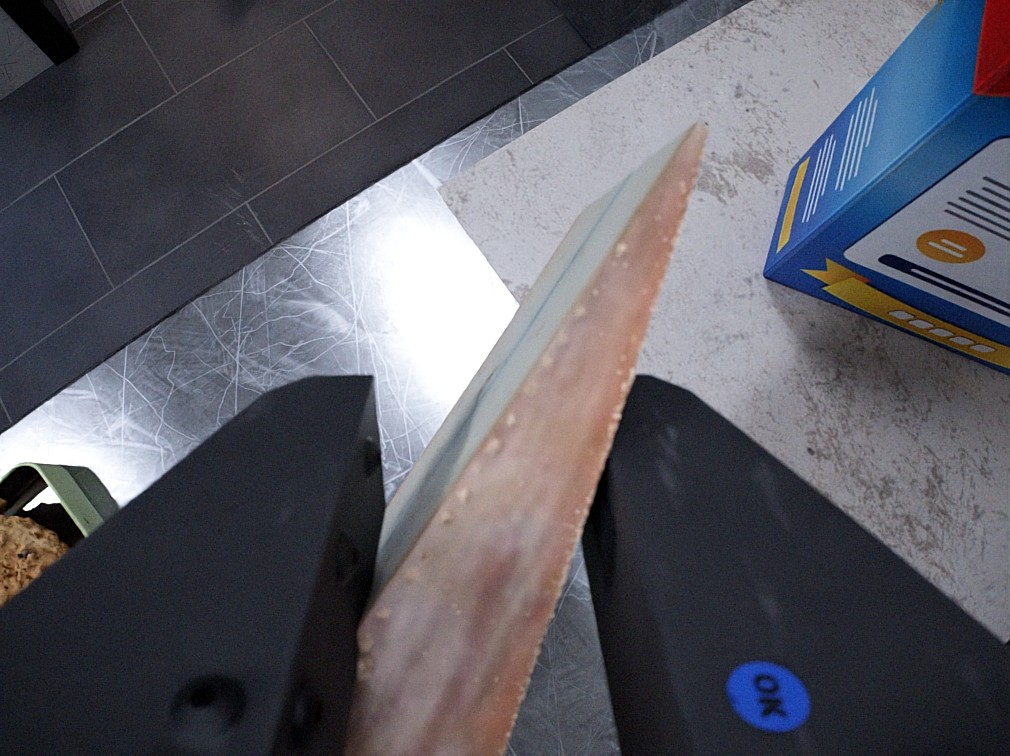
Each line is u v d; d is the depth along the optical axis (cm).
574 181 30.4
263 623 5.7
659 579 6.3
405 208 30.0
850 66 32.0
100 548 6.5
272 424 8.7
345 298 29.2
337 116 129.0
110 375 28.3
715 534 6.9
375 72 131.1
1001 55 14.3
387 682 8.4
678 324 29.2
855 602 6.0
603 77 31.5
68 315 120.3
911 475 28.2
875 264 24.8
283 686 5.2
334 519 7.1
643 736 6.2
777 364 29.0
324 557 6.6
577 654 26.6
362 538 8.8
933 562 27.5
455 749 8.6
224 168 126.4
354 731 8.5
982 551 27.7
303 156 127.3
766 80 31.7
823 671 5.3
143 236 123.5
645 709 6.2
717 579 6.3
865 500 28.0
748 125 31.2
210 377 28.4
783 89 31.6
